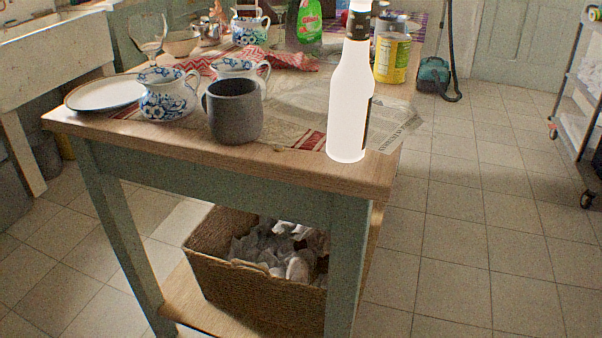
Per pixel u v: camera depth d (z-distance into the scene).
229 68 0.700
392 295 1.353
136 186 1.924
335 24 1.321
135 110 0.684
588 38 2.823
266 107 0.687
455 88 3.027
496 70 3.285
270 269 1.070
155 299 1.041
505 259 1.488
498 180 1.988
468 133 2.462
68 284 1.342
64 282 1.348
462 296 1.336
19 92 1.573
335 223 0.593
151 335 1.184
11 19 1.878
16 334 1.114
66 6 2.172
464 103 2.903
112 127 0.627
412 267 1.469
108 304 1.279
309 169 0.517
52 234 1.580
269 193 0.619
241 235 1.315
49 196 1.827
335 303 0.709
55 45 1.720
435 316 1.266
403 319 1.261
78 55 1.887
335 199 0.566
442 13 3.028
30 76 1.616
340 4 1.571
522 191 1.899
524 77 3.222
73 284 1.344
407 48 0.764
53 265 1.420
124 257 0.913
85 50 1.927
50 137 1.994
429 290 1.368
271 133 0.602
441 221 1.706
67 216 1.696
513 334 1.179
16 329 1.132
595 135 2.005
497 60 3.234
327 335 0.784
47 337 1.126
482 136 2.428
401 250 1.552
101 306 1.269
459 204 1.812
